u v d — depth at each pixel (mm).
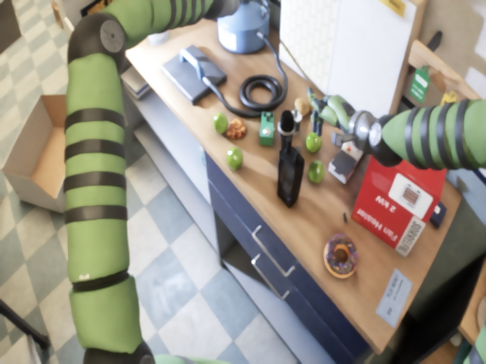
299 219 1000
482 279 907
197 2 664
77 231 410
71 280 410
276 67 1347
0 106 2725
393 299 856
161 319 1730
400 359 1455
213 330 1697
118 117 460
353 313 849
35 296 1781
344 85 1145
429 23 858
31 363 1405
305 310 1123
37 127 2271
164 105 1906
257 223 1125
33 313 1725
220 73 1302
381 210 884
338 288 887
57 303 1765
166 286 1824
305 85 1289
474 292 890
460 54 808
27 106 2669
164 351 1643
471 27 733
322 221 993
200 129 1192
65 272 1867
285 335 1588
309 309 1090
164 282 1836
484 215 947
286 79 1250
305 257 939
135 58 1427
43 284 1823
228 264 1790
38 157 2325
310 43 1187
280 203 1030
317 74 1235
